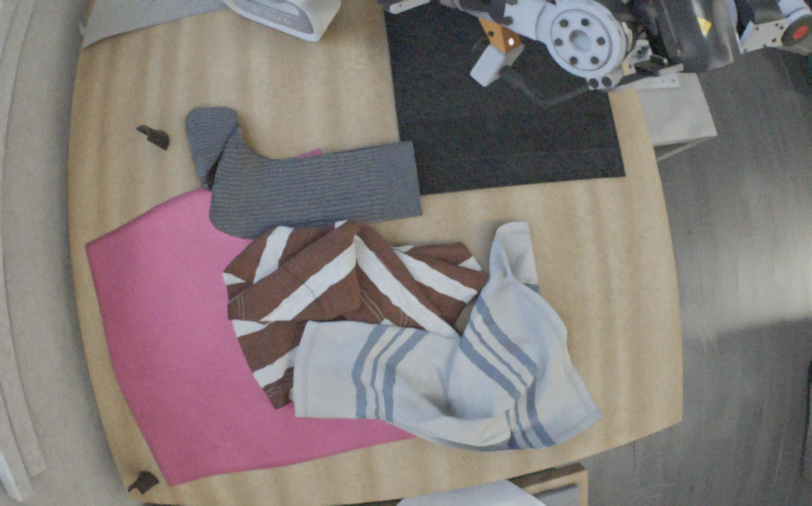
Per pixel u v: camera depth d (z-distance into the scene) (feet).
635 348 1.453
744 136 4.148
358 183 1.448
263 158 1.444
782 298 4.079
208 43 1.489
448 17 1.480
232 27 1.491
